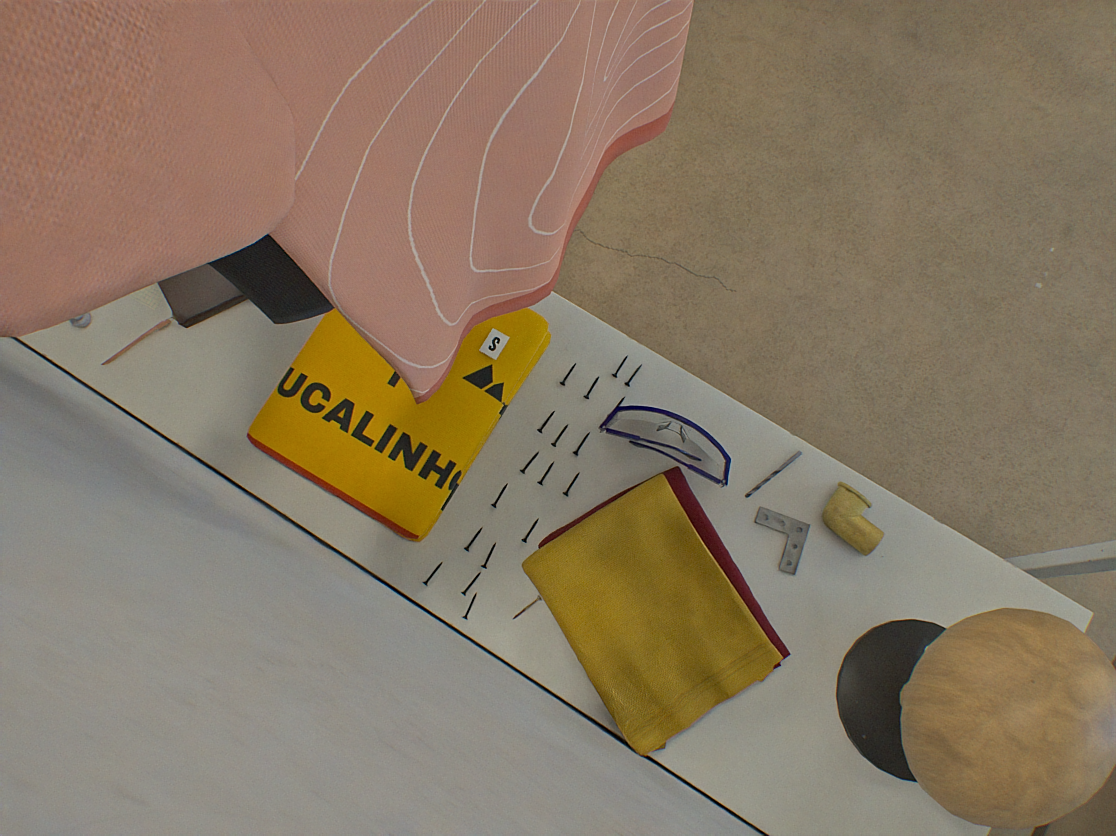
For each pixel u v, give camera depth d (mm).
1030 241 1999
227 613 326
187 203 254
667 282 1983
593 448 1083
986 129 2064
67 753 143
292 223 332
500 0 350
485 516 1065
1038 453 1889
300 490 1074
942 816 986
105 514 363
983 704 738
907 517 1062
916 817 986
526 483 1074
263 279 627
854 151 2053
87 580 249
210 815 154
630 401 1096
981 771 729
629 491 1046
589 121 576
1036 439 1896
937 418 1908
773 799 991
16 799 121
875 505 1065
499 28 369
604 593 1022
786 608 1038
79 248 238
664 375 1104
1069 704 714
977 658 768
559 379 1103
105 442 630
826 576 1046
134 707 180
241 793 172
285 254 608
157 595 285
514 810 310
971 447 1893
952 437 1898
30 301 240
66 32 194
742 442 1084
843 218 2015
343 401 1021
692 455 1061
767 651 1006
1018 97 2082
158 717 183
